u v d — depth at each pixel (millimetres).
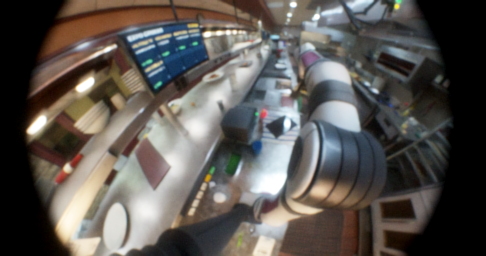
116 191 322
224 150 746
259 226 368
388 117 574
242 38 1524
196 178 405
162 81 255
